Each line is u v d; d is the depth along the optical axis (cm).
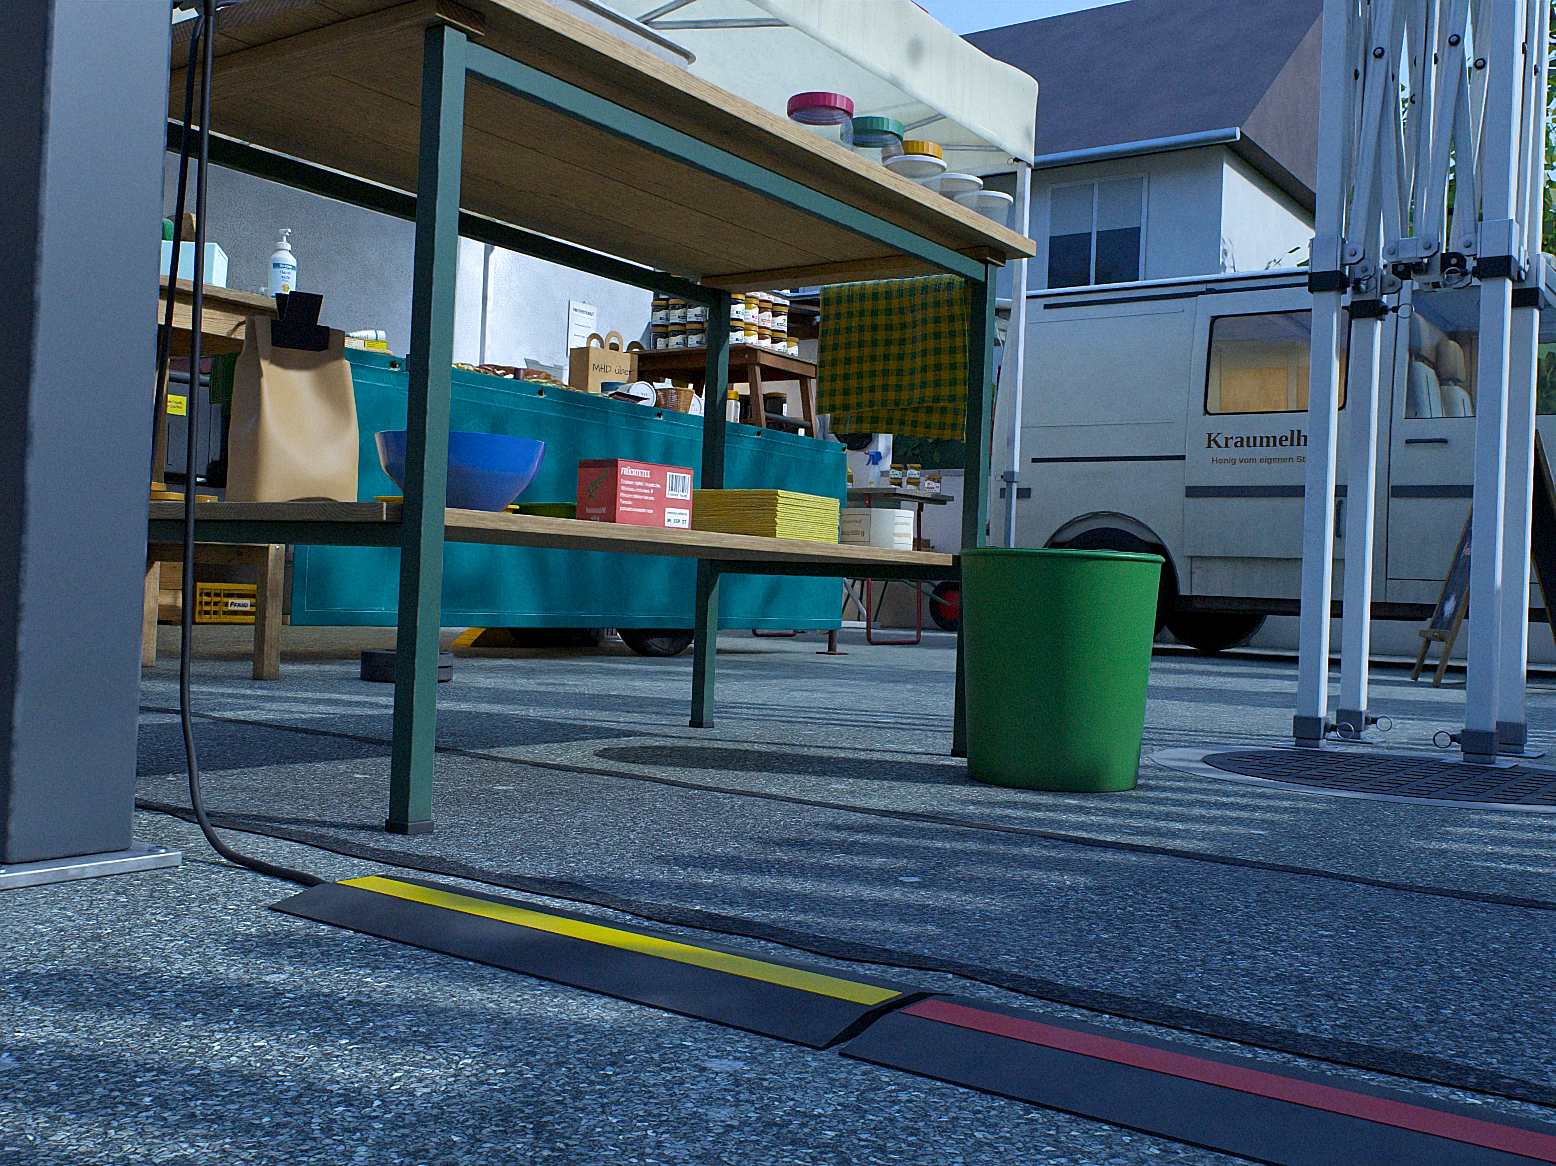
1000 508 765.7
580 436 452.4
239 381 165.9
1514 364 265.0
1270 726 306.7
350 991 83.7
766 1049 76.4
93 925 96.4
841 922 106.2
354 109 168.5
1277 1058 78.5
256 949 92.1
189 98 144.6
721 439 251.8
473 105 165.3
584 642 552.9
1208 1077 71.0
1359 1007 89.1
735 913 107.6
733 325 540.2
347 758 188.0
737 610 518.8
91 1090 66.3
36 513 109.0
